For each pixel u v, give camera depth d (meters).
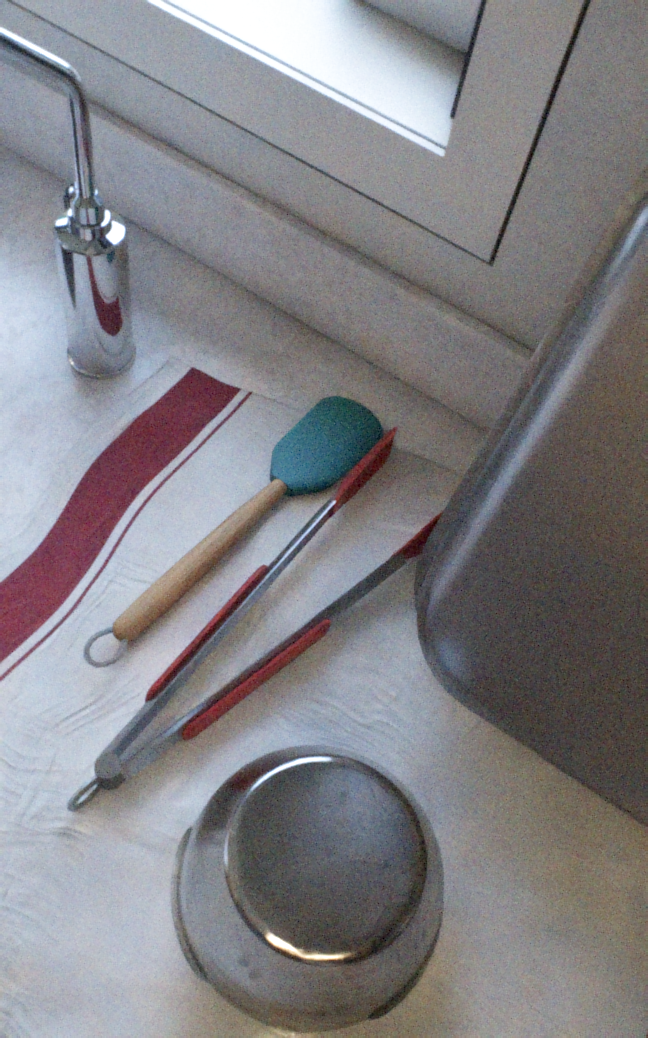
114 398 0.677
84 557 0.607
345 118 0.600
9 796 0.525
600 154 0.522
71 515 0.622
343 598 0.591
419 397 0.713
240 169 0.684
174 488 0.643
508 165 0.557
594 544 0.474
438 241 0.626
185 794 0.533
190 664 0.569
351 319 0.702
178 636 0.587
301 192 0.666
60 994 0.477
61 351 0.694
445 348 0.668
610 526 0.468
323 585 0.615
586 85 0.500
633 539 0.465
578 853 0.547
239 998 0.465
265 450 0.669
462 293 0.645
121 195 0.756
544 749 0.516
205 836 0.474
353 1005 0.453
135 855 0.515
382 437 0.659
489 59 0.519
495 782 0.563
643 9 0.459
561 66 0.503
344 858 0.455
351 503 0.654
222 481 0.651
